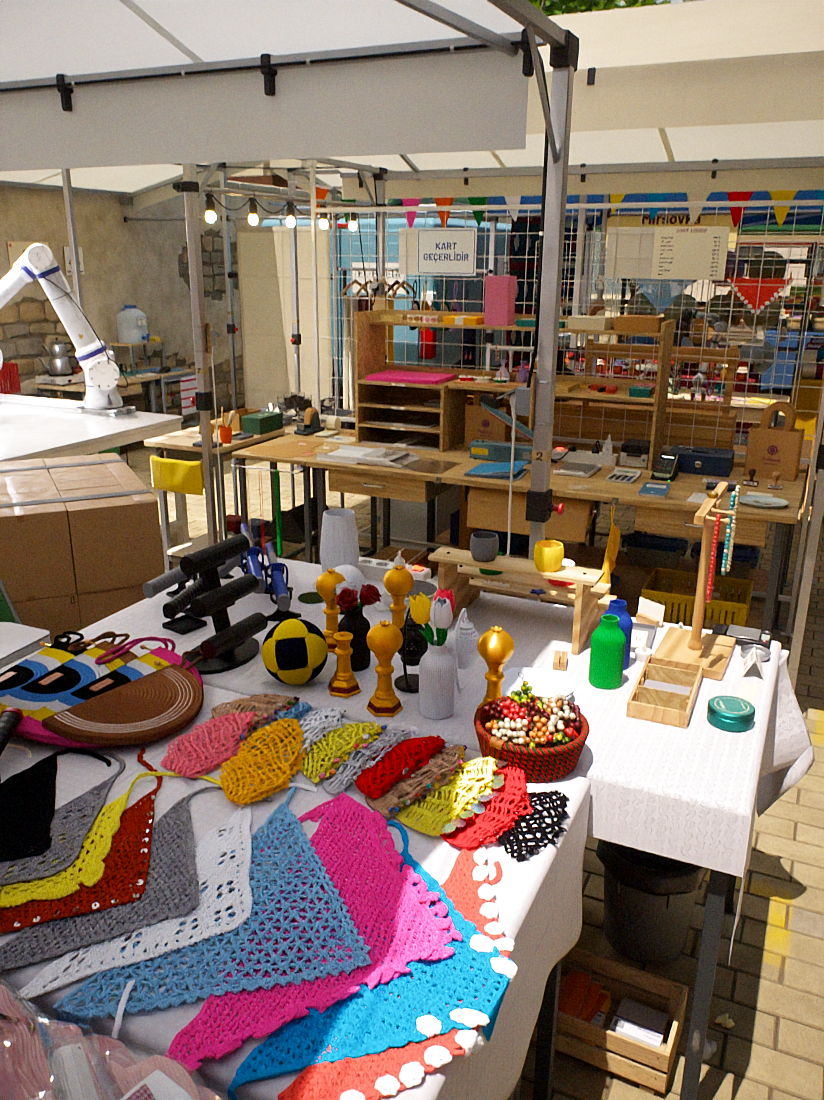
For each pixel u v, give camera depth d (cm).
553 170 205.3
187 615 220.6
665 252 378.5
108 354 456.7
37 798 147.2
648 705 173.1
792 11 294.7
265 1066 98.8
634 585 391.6
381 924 119.3
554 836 138.8
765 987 208.0
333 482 391.1
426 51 216.1
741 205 361.2
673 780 154.5
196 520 569.4
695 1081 168.3
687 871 204.7
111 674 182.1
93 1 221.9
